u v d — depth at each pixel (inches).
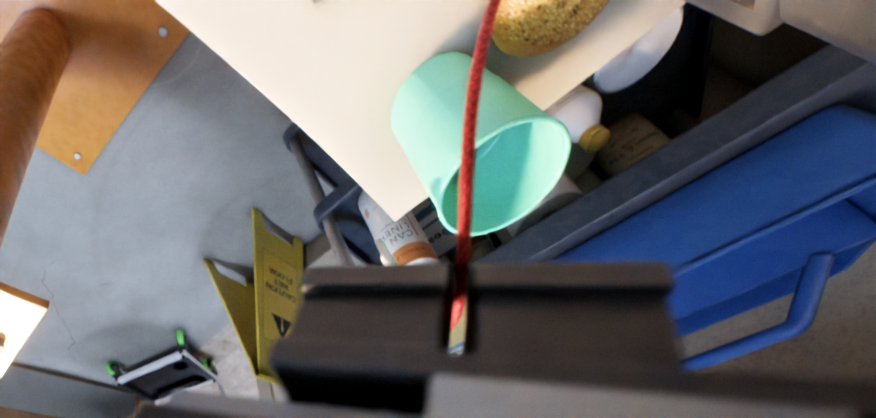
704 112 21.97
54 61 25.03
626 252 15.21
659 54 15.84
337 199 27.85
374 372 1.98
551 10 5.88
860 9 3.72
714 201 12.78
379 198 11.52
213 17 6.78
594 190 14.46
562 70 7.85
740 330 19.74
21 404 72.83
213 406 2.59
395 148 9.89
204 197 47.09
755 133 11.52
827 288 16.87
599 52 7.44
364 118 9.05
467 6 6.72
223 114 37.23
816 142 10.55
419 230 24.60
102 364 80.92
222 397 2.60
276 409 2.36
